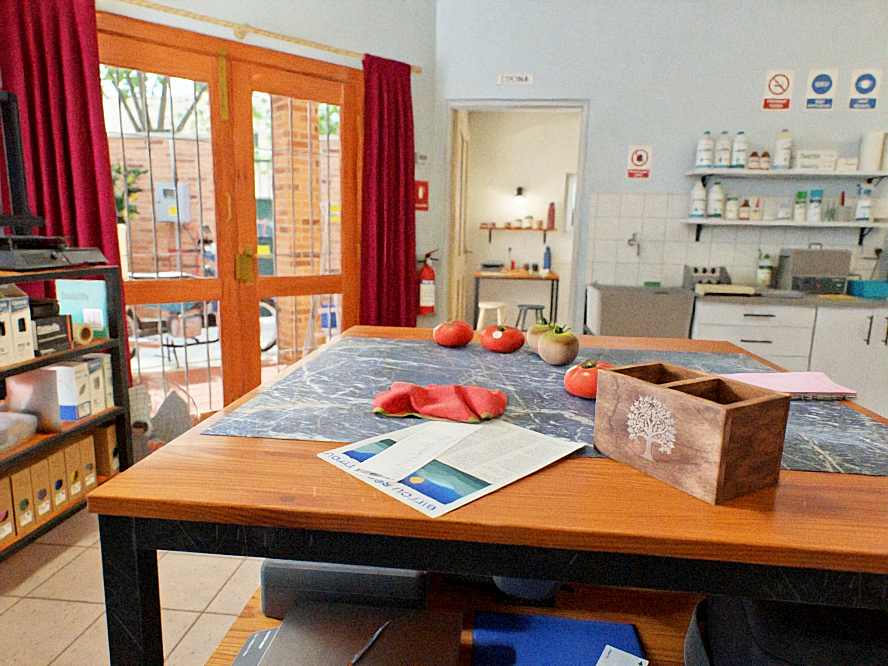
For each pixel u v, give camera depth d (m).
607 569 0.572
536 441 0.788
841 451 0.784
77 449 2.179
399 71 3.521
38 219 2.302
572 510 0.599
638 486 0.661
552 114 6.379
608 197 3.845
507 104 3.848
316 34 3.280
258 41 3.088
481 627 0.968
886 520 0.597
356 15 3.414
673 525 0.574
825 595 0.554
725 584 0.562
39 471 2.001
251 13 3.044
